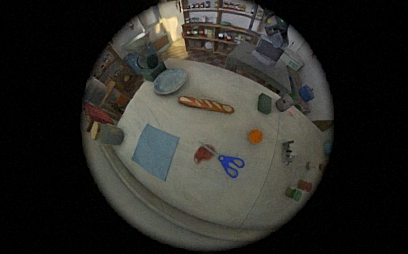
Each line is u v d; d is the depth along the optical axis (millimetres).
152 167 255
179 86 333
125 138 289
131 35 886
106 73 873
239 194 227
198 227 149
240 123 313
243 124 311
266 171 250
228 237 122
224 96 350
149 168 252
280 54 333
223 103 339
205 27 1305
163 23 1252
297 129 301
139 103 347
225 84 373
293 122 314
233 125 310
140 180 234
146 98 355
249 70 462
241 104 339
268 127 307
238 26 1044
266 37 315
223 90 361
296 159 252
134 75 1486
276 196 207
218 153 279
